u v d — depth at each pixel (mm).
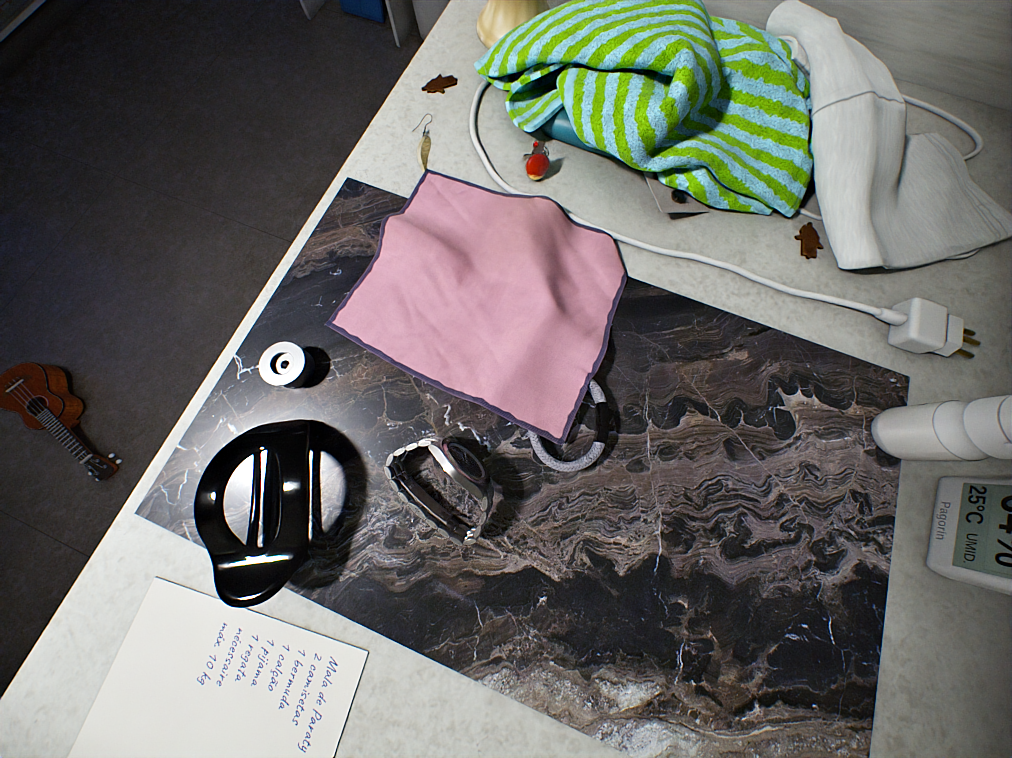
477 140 301
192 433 237
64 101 1484
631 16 242
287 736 196
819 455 235
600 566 217
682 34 222
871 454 236
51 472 1090
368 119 1463
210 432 237
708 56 229
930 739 197
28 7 1482
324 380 247
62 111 1469
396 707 200
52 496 1071
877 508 227
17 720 198
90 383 1164
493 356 243
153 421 1132
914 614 214
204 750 194
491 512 225
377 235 278
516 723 199
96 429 1125
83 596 214
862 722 197
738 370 251
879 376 250
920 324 243
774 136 264
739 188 267
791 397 246
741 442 237
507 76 321
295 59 1551
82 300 1243
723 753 193
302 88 1507
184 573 218
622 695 200
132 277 1267
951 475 235
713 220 287
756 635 208
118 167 1394
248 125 1452
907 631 211
